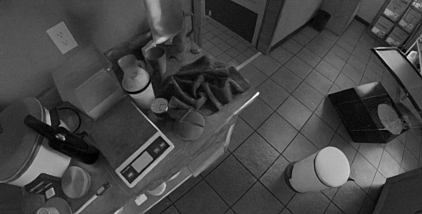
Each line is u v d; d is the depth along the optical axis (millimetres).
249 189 1197
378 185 1114
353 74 1897
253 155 1348
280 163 1304
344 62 2022
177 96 620
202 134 564
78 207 407
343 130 1454
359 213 1005
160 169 496
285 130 1471
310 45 2188
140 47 754
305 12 2056
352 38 2396
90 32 560
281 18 1654
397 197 789
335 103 1562
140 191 470
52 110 430
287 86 1758
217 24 2398
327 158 895
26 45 402
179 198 1158
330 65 1972
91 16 524
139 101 560
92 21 539
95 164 492
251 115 1560
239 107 624
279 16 1563
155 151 495
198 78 618
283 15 1639
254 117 1548
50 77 536
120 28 643
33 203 353
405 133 1386
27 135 319
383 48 1049
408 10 1741
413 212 562
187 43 830
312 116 1549
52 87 551
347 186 1150
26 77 457
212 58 769
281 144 1397
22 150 298
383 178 1142
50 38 457
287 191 1173
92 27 554
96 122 580
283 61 1977
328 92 1720
